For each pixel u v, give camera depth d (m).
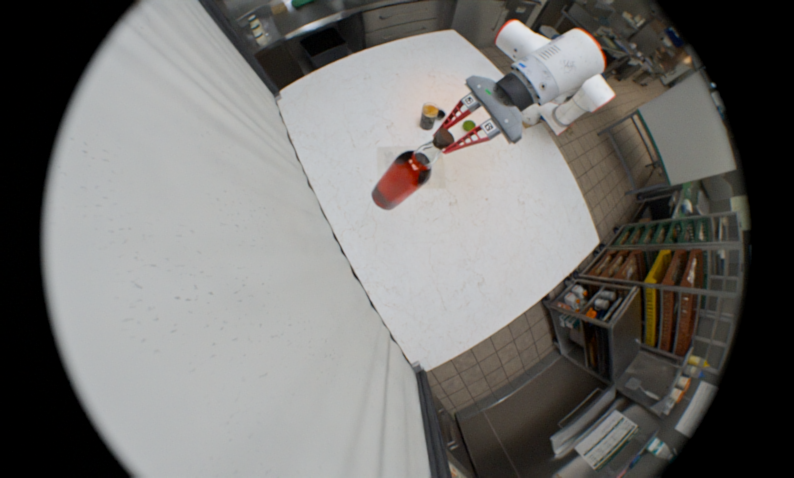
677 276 0.548
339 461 0.161
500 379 1.614
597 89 0.306
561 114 0.592
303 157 0.874
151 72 0.088
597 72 0.131
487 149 0.874
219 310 0.165
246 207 0.313
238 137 0.370
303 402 0.202
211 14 0.229
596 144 1.707
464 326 0.845
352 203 0.865
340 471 0.147
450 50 0.901
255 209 0.342
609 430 0.459
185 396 0.075
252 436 0.103
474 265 0.855
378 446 0.246
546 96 0.193
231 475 0.053
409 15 1.035
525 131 0.879
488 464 0.840
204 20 0.206
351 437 0.219
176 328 0.102
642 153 1.714
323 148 0.875
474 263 0.855
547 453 0.655
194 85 0.202
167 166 0.140
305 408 0.197
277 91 0.852
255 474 0.072
